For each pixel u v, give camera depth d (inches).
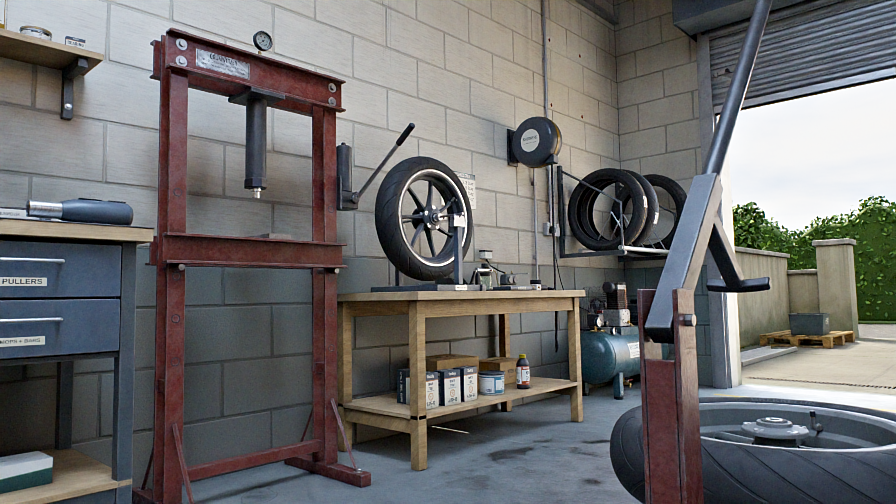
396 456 105.78
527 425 129.11
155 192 91.46
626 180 160.06
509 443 113.62
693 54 186.00
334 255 97.44
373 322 120.42
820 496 36.02
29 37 74.06
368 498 83.80
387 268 124.03
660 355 35.97
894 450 37.92
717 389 172.30
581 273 178.80
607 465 97.79
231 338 98.71
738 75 47.04
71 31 84.62
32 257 58.69
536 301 123.29
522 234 158.74
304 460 98.30
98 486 61.93
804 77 163.59
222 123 100.02
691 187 40.52
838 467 36.53
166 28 94.32
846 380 184.87
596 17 195.86
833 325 347.87
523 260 158.24
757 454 38.53
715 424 55.83
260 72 89.89
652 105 194.30
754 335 315.95
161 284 81.01
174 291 79.08
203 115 97.74
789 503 36.50
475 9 150.64
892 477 35.93
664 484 33.32
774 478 37.18
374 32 125.75
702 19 171.05
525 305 120.47
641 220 157.76
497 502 81.19
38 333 58.63
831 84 158.20
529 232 161.10
